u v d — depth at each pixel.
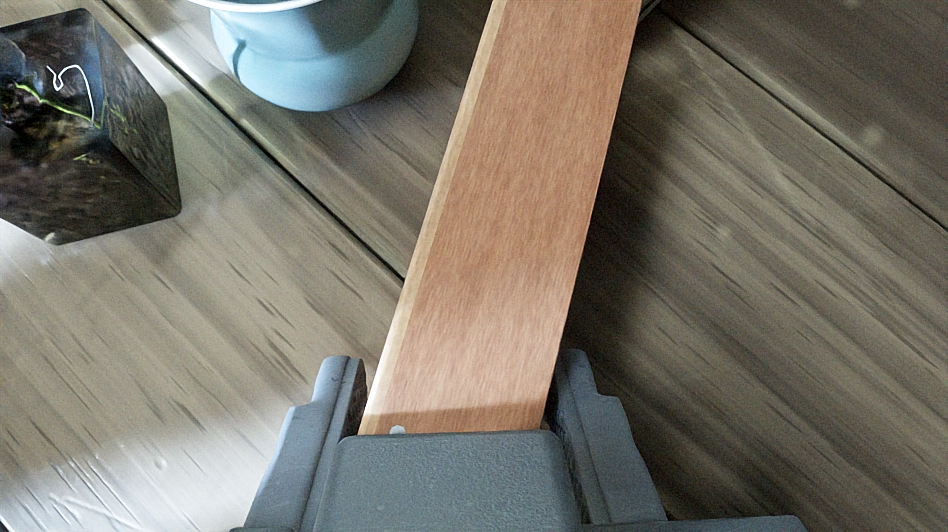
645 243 0.245
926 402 0.229
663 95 0.261
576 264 0.168
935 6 0.273
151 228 0.247
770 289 0.240
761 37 0.269
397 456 0.090
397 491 0.084
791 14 0.272
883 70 0.265
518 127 0.178
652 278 0.241
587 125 0.178
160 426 0.227
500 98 0.180
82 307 0.239
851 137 0.257
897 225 0.247
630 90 0.262
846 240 0.245
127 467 0.224
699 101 0.261
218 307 0.239
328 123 0.258
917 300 0.239
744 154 0.255
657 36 0.269
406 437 0.094
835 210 0.249
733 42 0.268
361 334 0.236
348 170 0.253
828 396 0.230
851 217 0.248
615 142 0.256
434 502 0.082
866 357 0.234
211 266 0.243
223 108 0.262
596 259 0.243
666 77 0.263
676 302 0.239
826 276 0.242
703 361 0.233
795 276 0.242
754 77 0.266
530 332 0.163
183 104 0.260
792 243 0.245
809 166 0.253
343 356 0.186
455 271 0.167
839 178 0.252
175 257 0.244
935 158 0.254
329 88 0.228
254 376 0.232
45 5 0.273
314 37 0.207
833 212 0.248
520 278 0.167
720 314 0.238
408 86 0.262
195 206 0.249
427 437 0.094
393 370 0.161
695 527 0.107
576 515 0.081
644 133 0.257
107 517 0.219
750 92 0.262
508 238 0.169
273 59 0.221
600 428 0.153
